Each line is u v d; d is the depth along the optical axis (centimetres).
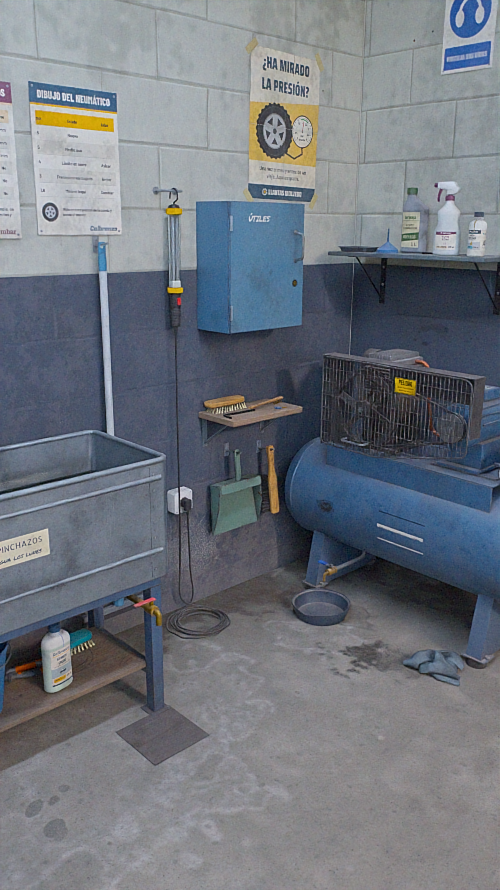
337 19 294.0
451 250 272.4
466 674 260.6
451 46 279.2
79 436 241.5
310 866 182.1
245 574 326.0
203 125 262.2
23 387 237.5
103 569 209.8
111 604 279.7
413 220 292.1
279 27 275.6
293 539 342.9
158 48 244.3
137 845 187.8
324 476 302.2
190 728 231.0
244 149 276.6
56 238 234.4
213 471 300.4
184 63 251.9
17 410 237.9
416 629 289.4
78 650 241.1
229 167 273.8
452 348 303.1
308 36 285.9
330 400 296.1
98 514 205.5
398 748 223.5
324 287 321.4
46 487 192.4
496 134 273.4
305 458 312.2
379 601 310.6
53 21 219.4
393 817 197.4
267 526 329.0
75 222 237.0
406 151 301.4
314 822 195.5
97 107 233.8
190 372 281.7
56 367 243.8
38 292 234.1
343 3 294.3
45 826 193.4
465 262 291.9
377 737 228.2
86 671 230.8
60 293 239.2
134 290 257.5
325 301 323.7
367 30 303.9
